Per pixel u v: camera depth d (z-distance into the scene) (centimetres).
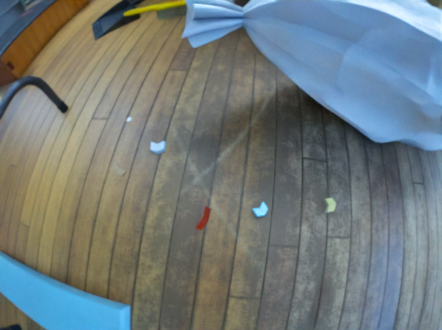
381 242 34.4
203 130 44.1
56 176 40.0
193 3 24.7
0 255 27.0
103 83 50.9
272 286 32.5
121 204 38.0
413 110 26.2
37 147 43.3
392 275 31.2
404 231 34.8
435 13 17.8
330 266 33.3
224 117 45.3
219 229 36.5
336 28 21.6
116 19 67.4
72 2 71.9
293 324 29.3
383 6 17.7
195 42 29.7
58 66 57.5
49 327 22.2
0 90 58.2
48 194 38.1
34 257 31.8
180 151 42.2
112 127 44.8
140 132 44.1
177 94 48.0
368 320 27.8
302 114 45.9
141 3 73.4
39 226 35.0
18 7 93.2
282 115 45.7
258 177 40.2
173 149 42.4
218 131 44.0
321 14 20.4
